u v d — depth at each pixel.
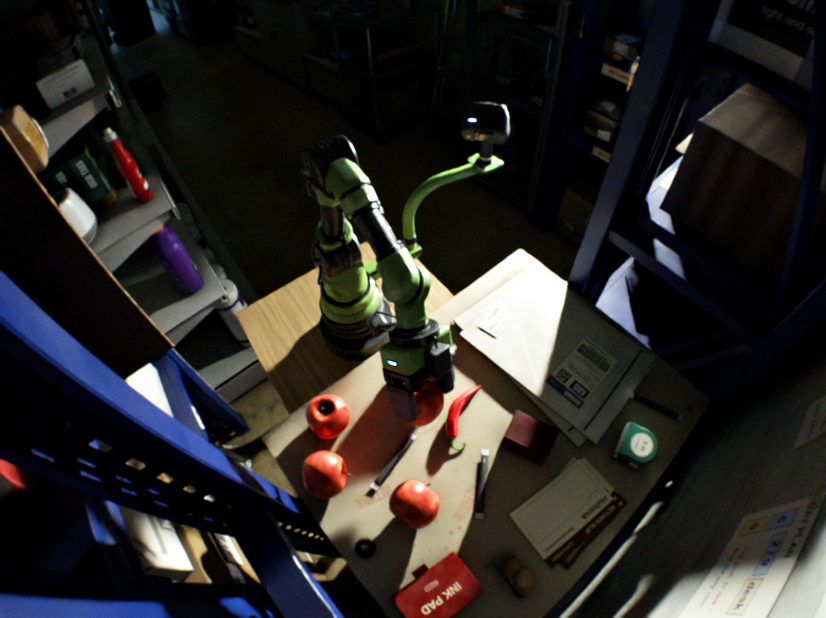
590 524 0.546
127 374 0.267
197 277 1.219
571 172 2.220
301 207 2.333
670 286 1.095
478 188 2.380
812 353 0.543
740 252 0.663
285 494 0.528
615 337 0.733
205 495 0.410
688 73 0.544
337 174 0.510
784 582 0.241
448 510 0.578
